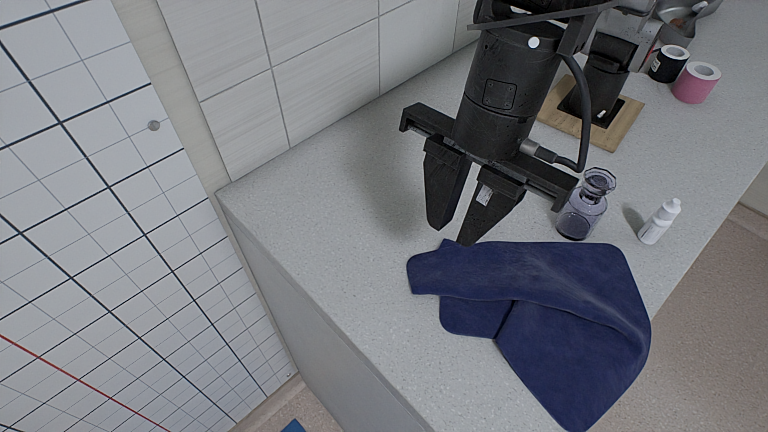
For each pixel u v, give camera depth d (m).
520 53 0.277
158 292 0.694
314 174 0.679
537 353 0.501
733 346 1.434
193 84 0.529
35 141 0.445
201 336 0.846
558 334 0.516
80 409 0.727
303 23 0.589
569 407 0.466
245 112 0.608
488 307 0.538
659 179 0.671
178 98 0.533
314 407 1.321
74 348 0.641
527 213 0.631
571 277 0.562
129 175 0.541
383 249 0.593
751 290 1.559
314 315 0.601
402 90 0.809
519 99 0.295
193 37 0.496
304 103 0.676
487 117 0.308
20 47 0.393
